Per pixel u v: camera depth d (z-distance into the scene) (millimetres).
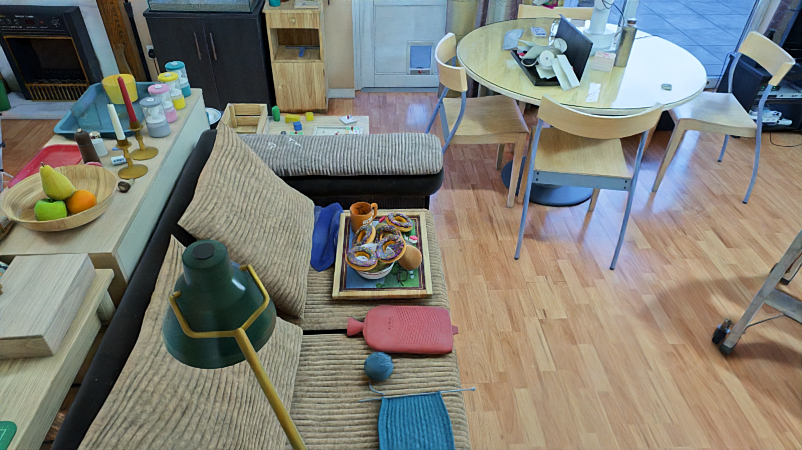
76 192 1504
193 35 3316
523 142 2710
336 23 3672
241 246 1554
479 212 2923
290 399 1375
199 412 1117
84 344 1369
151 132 1895
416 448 1352
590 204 2934
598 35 2694
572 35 2503
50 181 1452
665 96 2371
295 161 2069
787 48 3402
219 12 3255
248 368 1264
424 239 1933
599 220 2895
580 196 3040
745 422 1966
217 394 1171
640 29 5397
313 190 2125
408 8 3800
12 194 1498
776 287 2525
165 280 1280
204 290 599
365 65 4016
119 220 1539
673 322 2334
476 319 2315
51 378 1170
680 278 2554
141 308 1344
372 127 3651
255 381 1262
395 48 3972
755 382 2104
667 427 1939
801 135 3711
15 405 1118
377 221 2026
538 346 2209
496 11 3574
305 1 3394
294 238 1732
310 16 3327
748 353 2214
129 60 3621
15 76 3619
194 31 3301
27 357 1211
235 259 1554
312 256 1933
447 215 2894
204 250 593
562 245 2722
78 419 1109
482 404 1989
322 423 1432
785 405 2027
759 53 2917
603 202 3028
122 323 1307
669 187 3165
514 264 2599
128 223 1537
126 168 1719
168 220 1627
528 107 3868
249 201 1663
